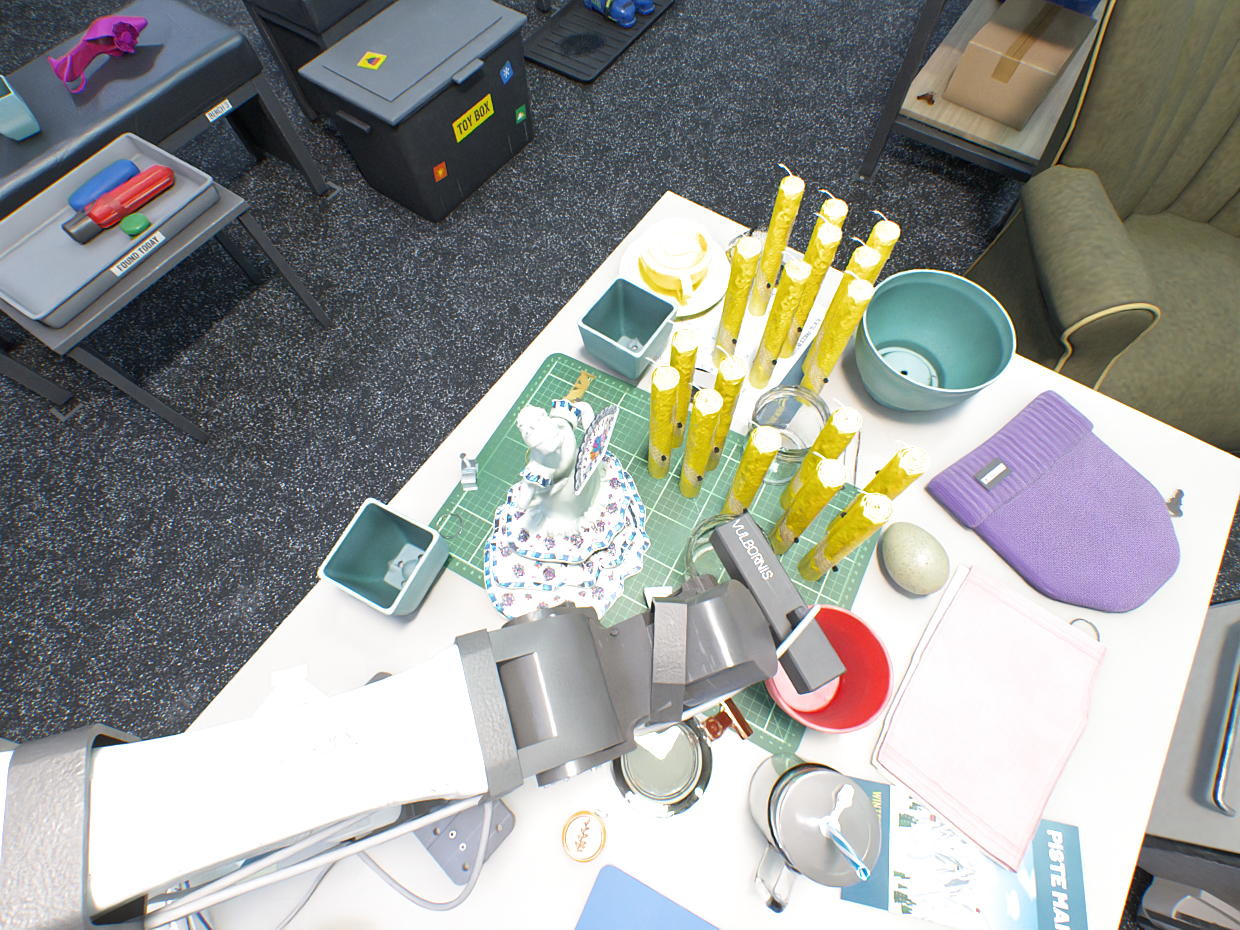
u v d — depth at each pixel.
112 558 1.431
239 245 1.843
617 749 0.304
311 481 1.506
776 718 0.581
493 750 0.258
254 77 1.568
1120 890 0.521
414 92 1.547
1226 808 0.817
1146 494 0.654
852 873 0.421
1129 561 0.624
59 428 1.584
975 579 0.628
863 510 0.461
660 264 0.745
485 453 0.707
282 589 1.392
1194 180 1.287
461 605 0.635
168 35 1.475
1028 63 1.549
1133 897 1.118
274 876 0.252
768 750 0.570
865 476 0.689
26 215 1.253
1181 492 0.671
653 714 0.313
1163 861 0.963
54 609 1.382
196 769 0.218
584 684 0.291
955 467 0.668
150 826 0.206
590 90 2.120
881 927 0.514
